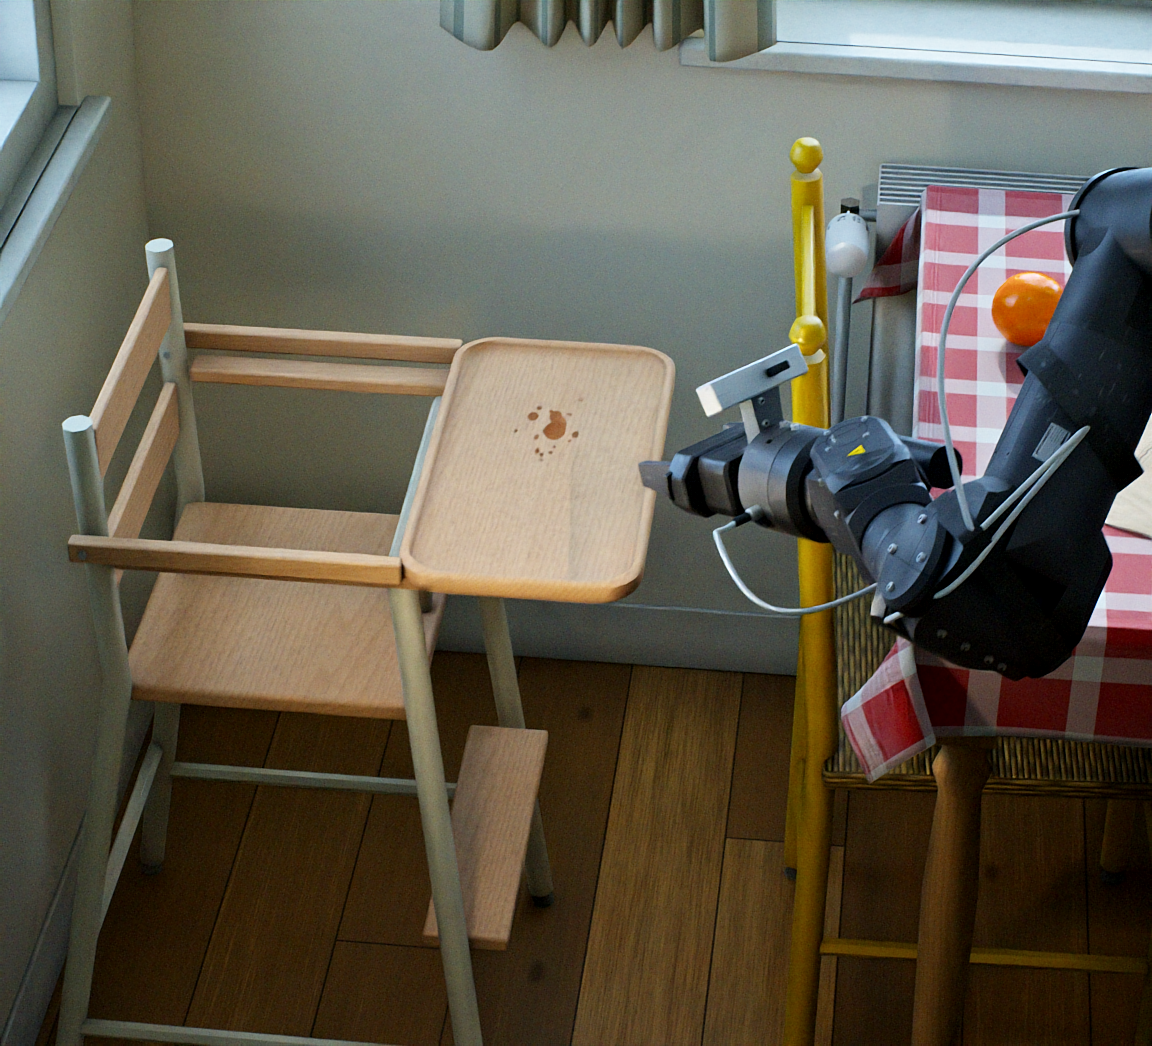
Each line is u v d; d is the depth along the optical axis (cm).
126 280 357.3
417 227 362.4
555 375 308.9
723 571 384.3
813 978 320.4
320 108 355.2
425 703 289.7
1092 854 362.8
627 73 348.6
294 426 379.4
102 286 346.2
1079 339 212.9
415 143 356.3
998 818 368.2
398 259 365.0
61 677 339.7
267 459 382.5
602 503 290.1
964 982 300.9
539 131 353.8
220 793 371.0
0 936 321.0
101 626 290.0
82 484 281.2
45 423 325.9
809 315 292.1
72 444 279.1
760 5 334.2
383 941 349.5
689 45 343.1
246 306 370.8
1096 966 316.4
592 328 367.3
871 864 361.1
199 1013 339.5
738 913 353.9
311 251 365.7
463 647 394.1
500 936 307.3
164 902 354.6
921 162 350.7
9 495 313.8
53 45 325.9
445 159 357.1
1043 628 214.2
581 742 379.7
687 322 365.5
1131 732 275.9
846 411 369.8
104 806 300.3
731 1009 340.8
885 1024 338.9
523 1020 339.1
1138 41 345.5
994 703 276.2
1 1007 323.0
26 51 320.3
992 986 344.0
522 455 296.8
